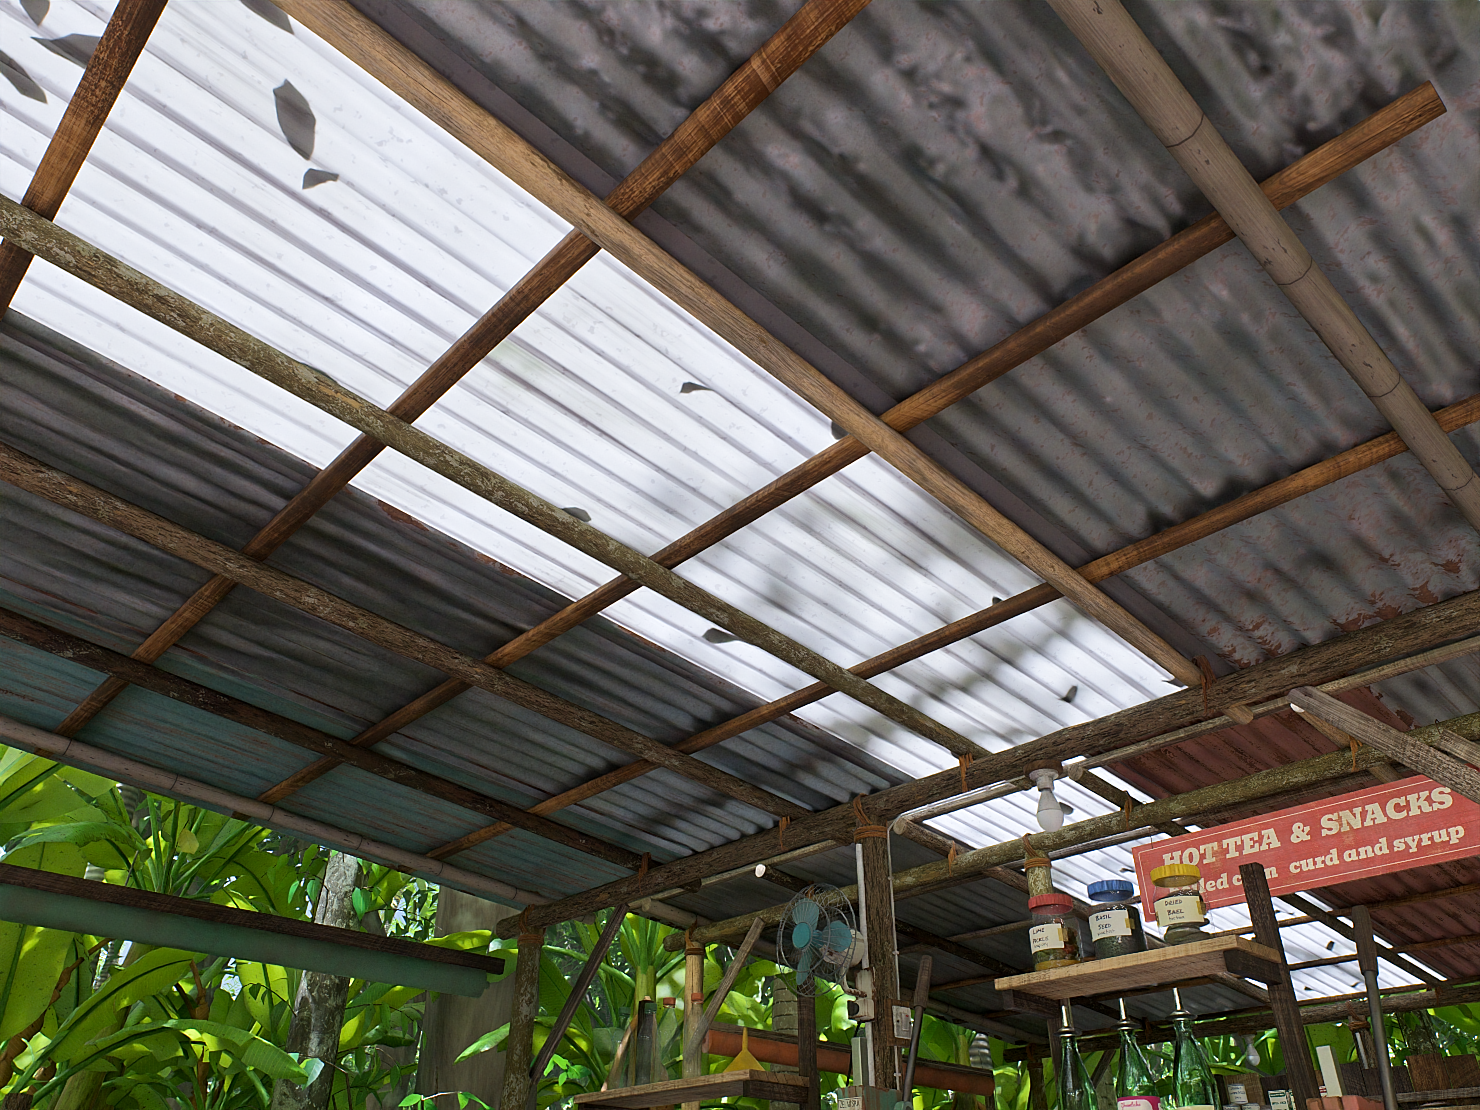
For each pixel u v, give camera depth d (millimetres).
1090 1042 5874
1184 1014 1910
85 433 2022
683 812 3285
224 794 3219
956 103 1377
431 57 1372
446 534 2212
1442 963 4819
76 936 6034
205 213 1594
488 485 1933
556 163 1480
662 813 3316
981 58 1339
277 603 2473
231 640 2612
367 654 2610
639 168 1462
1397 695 3011
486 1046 4964
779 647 2313
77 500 2046
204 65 1406
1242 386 1741
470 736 2960
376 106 1446
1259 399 1765
